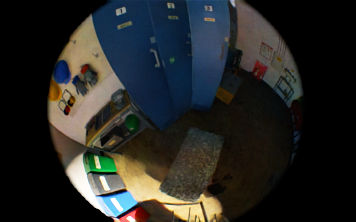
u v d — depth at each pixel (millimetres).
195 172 485
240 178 446
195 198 299
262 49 739
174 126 1159
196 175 465
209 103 944
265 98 1129
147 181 659
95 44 190
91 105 498
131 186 565
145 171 762
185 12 192
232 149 781
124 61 276
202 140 661
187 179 452
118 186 424
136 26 170
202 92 847
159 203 399
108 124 511
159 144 1012
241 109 1128
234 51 629
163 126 987
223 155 769
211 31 288
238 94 1358
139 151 961
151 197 471
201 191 344
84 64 217
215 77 614
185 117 1228
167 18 204
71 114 245
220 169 656
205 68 588
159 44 326
